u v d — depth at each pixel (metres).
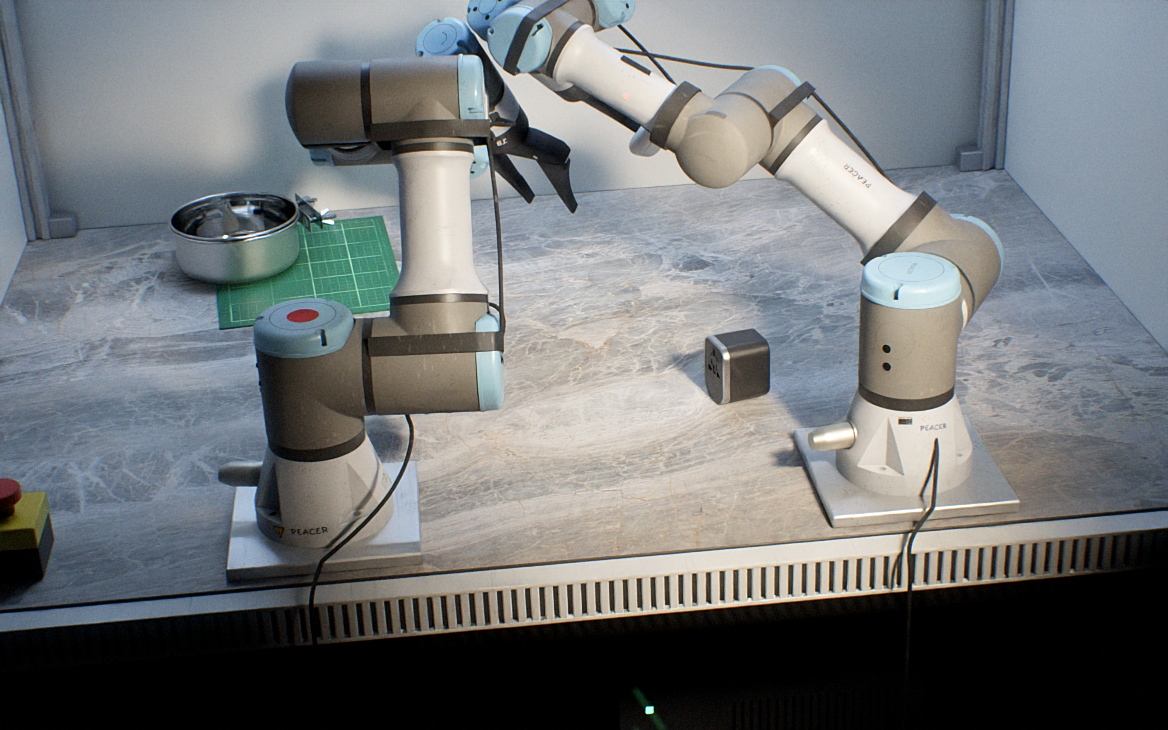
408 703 2.432
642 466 1.860
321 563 1.675
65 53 2.382
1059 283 2.212
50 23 2.363
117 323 2.214
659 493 1.812
